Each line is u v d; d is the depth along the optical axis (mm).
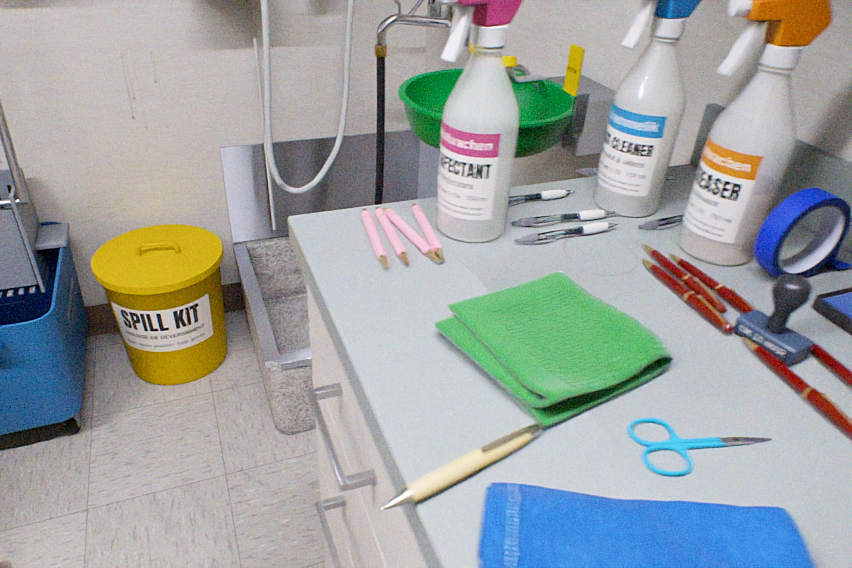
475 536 415
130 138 1723
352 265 682
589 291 660
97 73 1613
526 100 1180
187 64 1676
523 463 467
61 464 1565
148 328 1680
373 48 1829
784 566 374
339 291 641
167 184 1824
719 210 681
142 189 1806
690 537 399
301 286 2118
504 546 386
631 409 519
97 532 1415
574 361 535
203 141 1796
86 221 1798
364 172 2018
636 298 653
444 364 555
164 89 1688
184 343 1737
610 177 789
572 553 383
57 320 1446
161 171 1799
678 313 634
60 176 1710
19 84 1565
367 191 2057
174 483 1532
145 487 1519
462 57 1665
